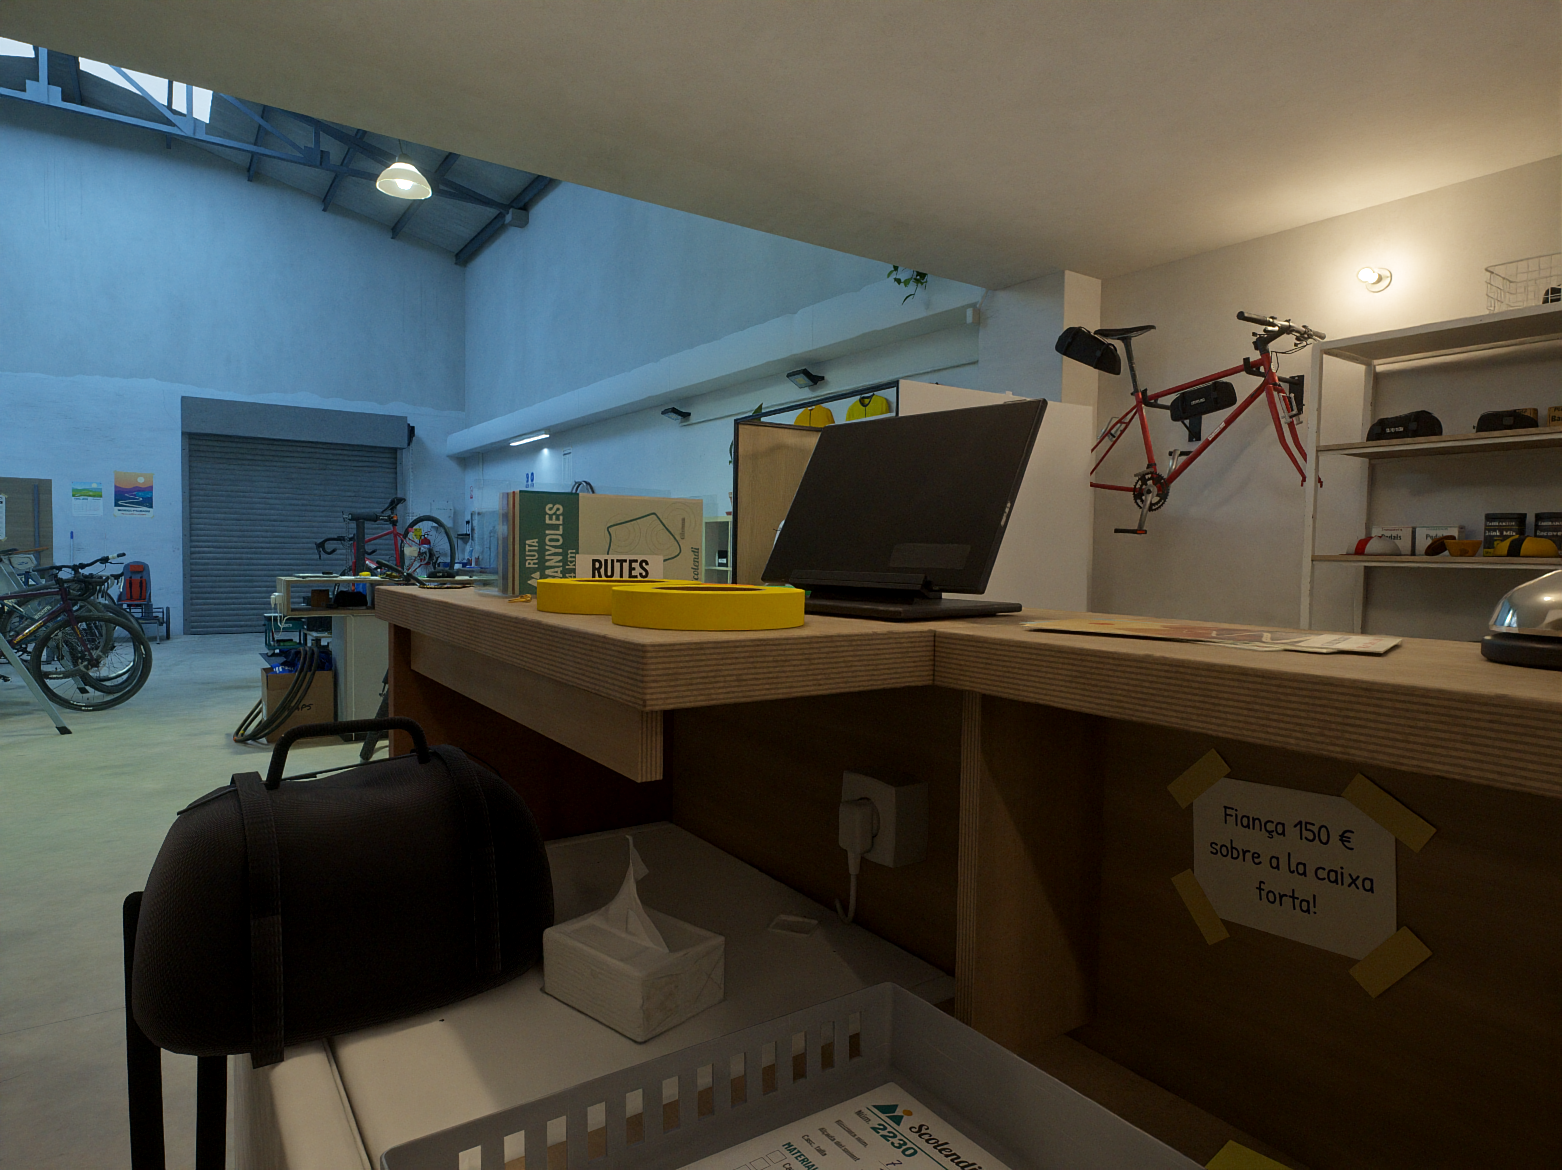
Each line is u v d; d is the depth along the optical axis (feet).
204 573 39.000
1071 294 14.352
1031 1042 2.246
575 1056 2.267
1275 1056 2.011
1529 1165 1.639
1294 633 1.967
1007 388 15.238
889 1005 2.126
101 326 36.799
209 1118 2.979
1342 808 1.886
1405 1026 1.800
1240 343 12.893
